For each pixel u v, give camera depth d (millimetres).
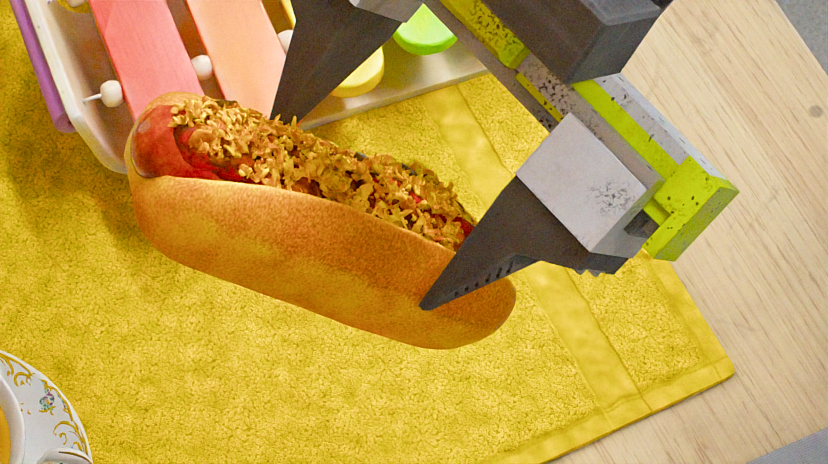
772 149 1154
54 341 1090
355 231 761
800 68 1178
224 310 1099
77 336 1091
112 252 1114
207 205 741
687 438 1075
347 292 776
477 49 777
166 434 1068
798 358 1096
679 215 736
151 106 773
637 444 1073
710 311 1108
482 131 1151
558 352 1092
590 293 1108
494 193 1134
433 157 1144
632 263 1116
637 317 1102
